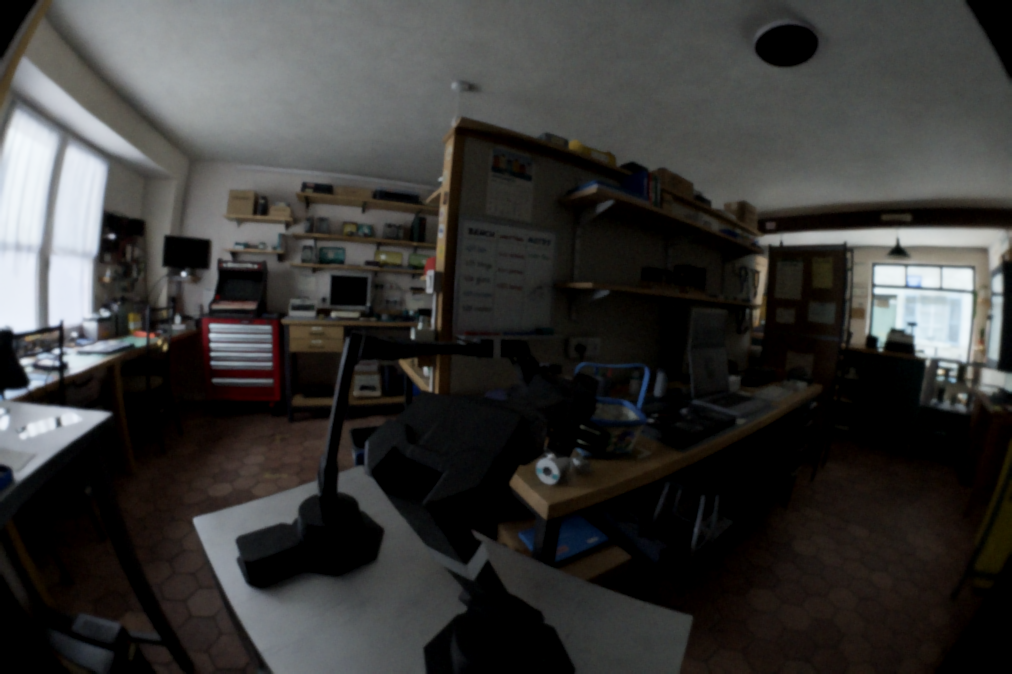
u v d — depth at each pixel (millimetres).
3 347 365
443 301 1199
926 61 558
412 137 2370
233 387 2477
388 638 376
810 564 1059
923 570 671
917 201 1733
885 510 1243
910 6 389
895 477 1551
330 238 2998
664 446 855
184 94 1375
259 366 2577
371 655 340
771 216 3290
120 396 1288
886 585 729
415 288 3532
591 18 1091
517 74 1553
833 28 725
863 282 3598
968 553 529
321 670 295
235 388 2486
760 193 2693
